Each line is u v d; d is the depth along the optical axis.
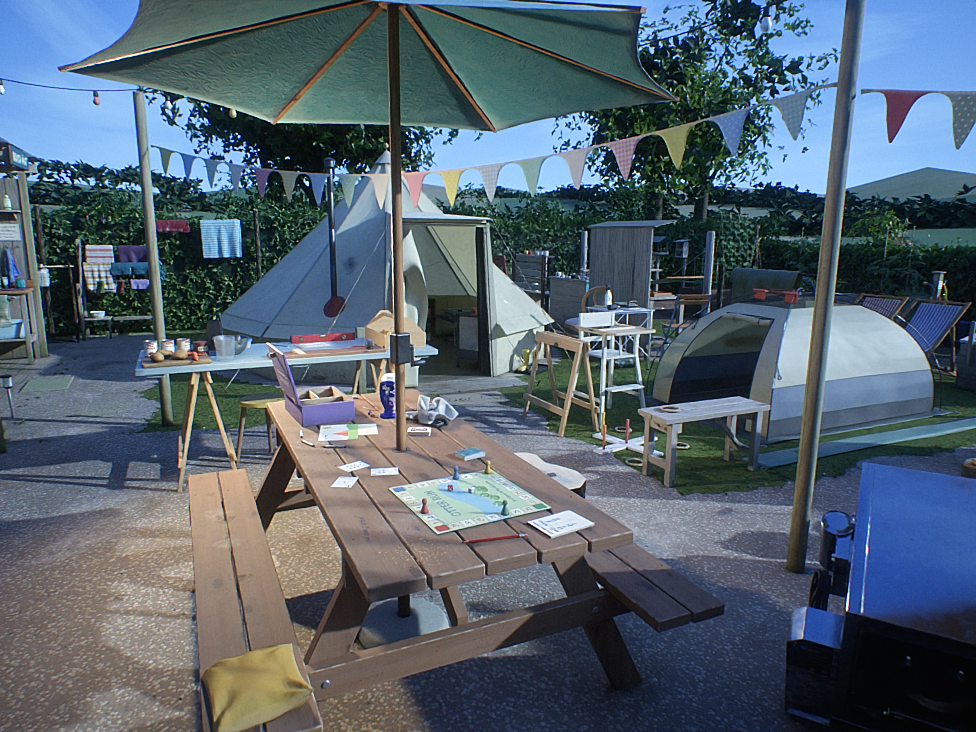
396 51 2.131
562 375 7.269
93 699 2.168
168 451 4.628
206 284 10.440
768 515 3.653
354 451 2.378
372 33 2.315
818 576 1.914
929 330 7.222
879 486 1.846
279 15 2.002
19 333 7.571
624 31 1.603
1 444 4.540
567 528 1.754
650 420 4.165
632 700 2.187
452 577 1.539
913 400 5.743
